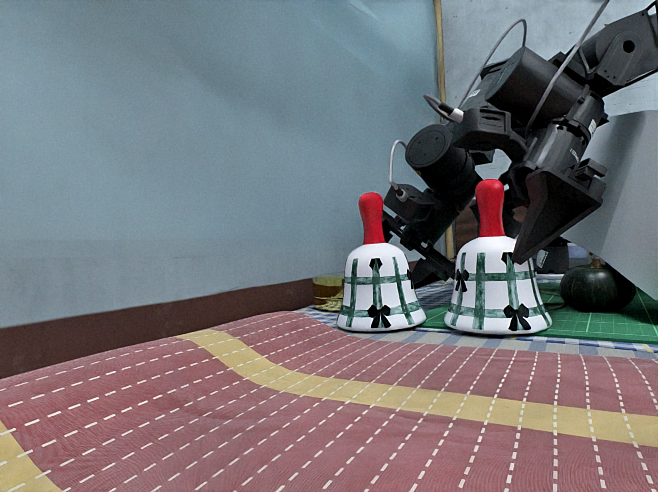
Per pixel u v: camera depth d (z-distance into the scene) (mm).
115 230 446
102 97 440
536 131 433
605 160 499
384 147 1093
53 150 397
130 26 472
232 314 591
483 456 160
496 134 411
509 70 426
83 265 416
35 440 167
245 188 625
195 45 553
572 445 165
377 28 1086
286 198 713
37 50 388
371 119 1029
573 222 369
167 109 510
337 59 891
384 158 1090
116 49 456
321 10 841
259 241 648
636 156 435
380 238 453
